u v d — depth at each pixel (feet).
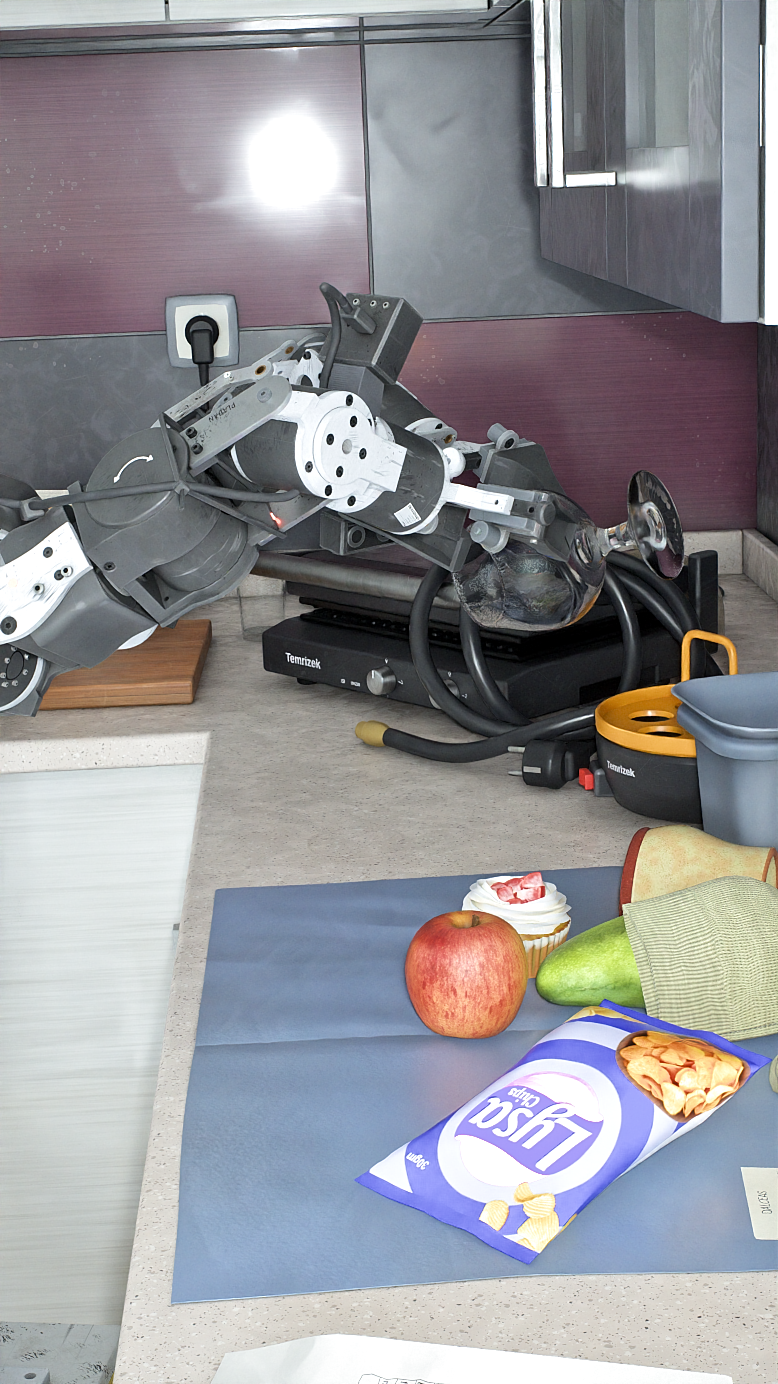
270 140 7.640
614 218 4.227
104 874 6.242
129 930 6.287
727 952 3.812
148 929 6.289
